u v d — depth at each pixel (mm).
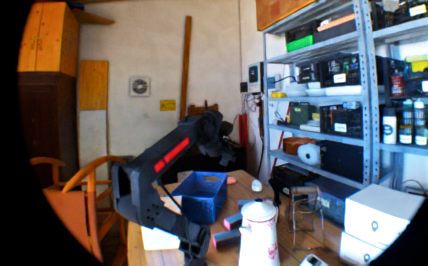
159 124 2578
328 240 598
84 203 783
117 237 1273
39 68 1535
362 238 446
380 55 1307
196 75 2856
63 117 1715
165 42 2681
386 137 946
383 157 1276
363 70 1059
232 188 1063
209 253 575
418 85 891
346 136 1181
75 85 2109
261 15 1978
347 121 1195
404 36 1032
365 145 1043
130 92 2410
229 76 3104
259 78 2532
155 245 583
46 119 1551
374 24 1008
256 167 2814
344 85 1208
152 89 2566
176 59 2737
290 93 1657
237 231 653
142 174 333
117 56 2389
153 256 548
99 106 2205
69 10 1785
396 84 979
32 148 1455
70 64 1919
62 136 1660
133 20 2500
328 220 1276
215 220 756
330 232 639
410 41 1101
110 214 1119
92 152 2073
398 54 1177
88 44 2235
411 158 1101
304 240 614
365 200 478
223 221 757
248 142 3022
